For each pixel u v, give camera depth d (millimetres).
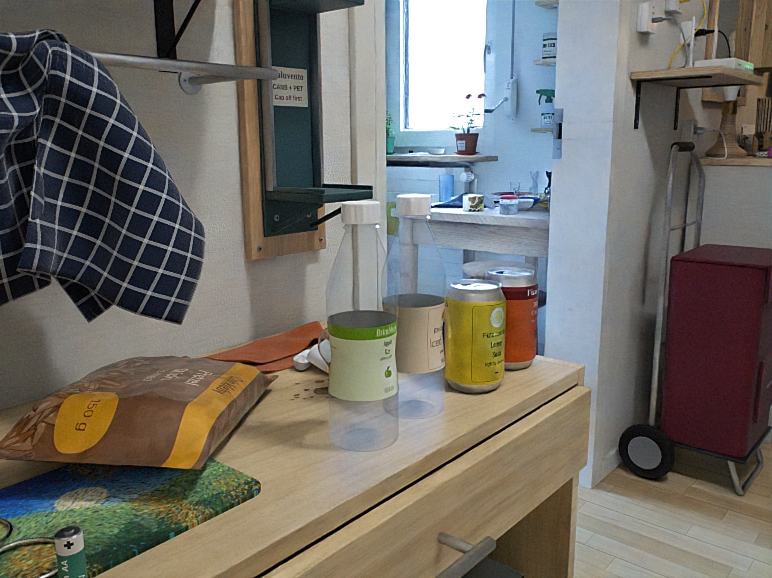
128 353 817
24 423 542
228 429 580
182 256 629
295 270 1005
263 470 562
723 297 1833
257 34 875
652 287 2189
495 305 710
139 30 776
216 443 547
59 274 605
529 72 3235
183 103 830
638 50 1862
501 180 3427
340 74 1023
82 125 587
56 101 572
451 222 2410
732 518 1815
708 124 2416
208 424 541
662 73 1786
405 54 3844
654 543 1705
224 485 530
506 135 3368
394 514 533
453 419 664
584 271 1878
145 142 610
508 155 3379
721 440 1901
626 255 1985
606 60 1746
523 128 3302
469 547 565
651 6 1816
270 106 884
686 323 1908
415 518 555
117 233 610
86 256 617
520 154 3335
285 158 936
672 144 1946
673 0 1947
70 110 581
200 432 532
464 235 2383
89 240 616
